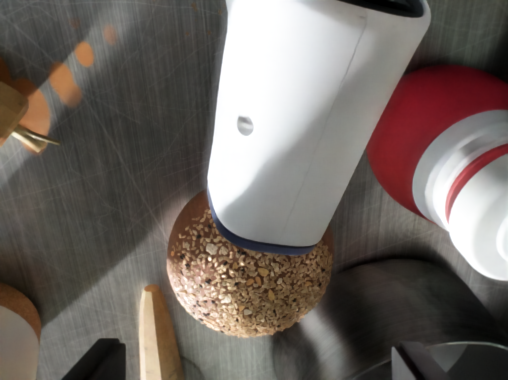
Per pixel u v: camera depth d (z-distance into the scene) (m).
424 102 0.243
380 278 0.333
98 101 0.266
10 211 0.288
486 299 0.388
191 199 0.285
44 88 0.258
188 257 0.265
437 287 0.329
